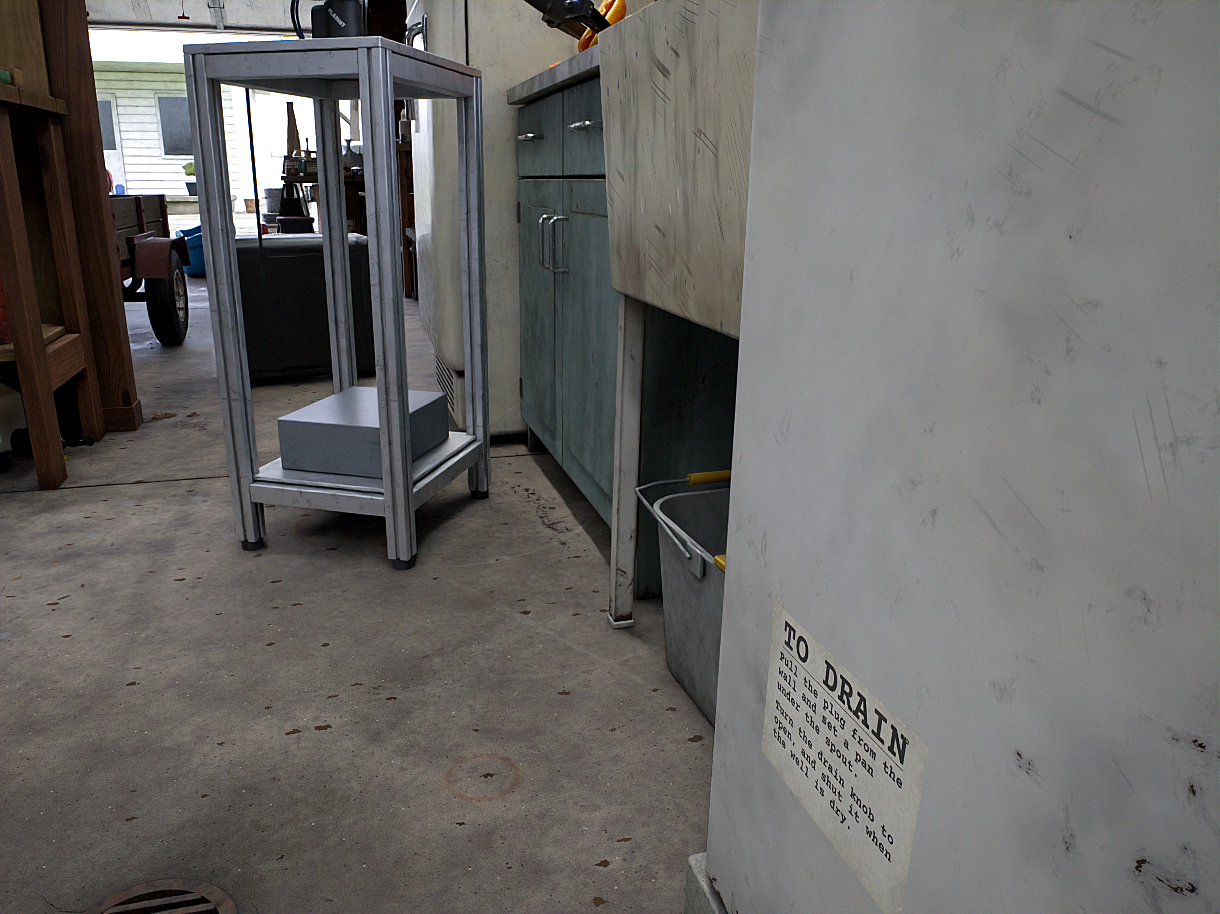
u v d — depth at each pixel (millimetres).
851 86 458
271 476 1645
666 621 1268
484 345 1889
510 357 2299
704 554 1084
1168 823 302
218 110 1454
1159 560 300
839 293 486
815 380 518
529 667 1297
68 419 2389
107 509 1872
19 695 1189
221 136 1469
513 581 1575
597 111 1458
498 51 2068
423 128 2244
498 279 2230
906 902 463
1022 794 373
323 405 1760
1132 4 292
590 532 1803
